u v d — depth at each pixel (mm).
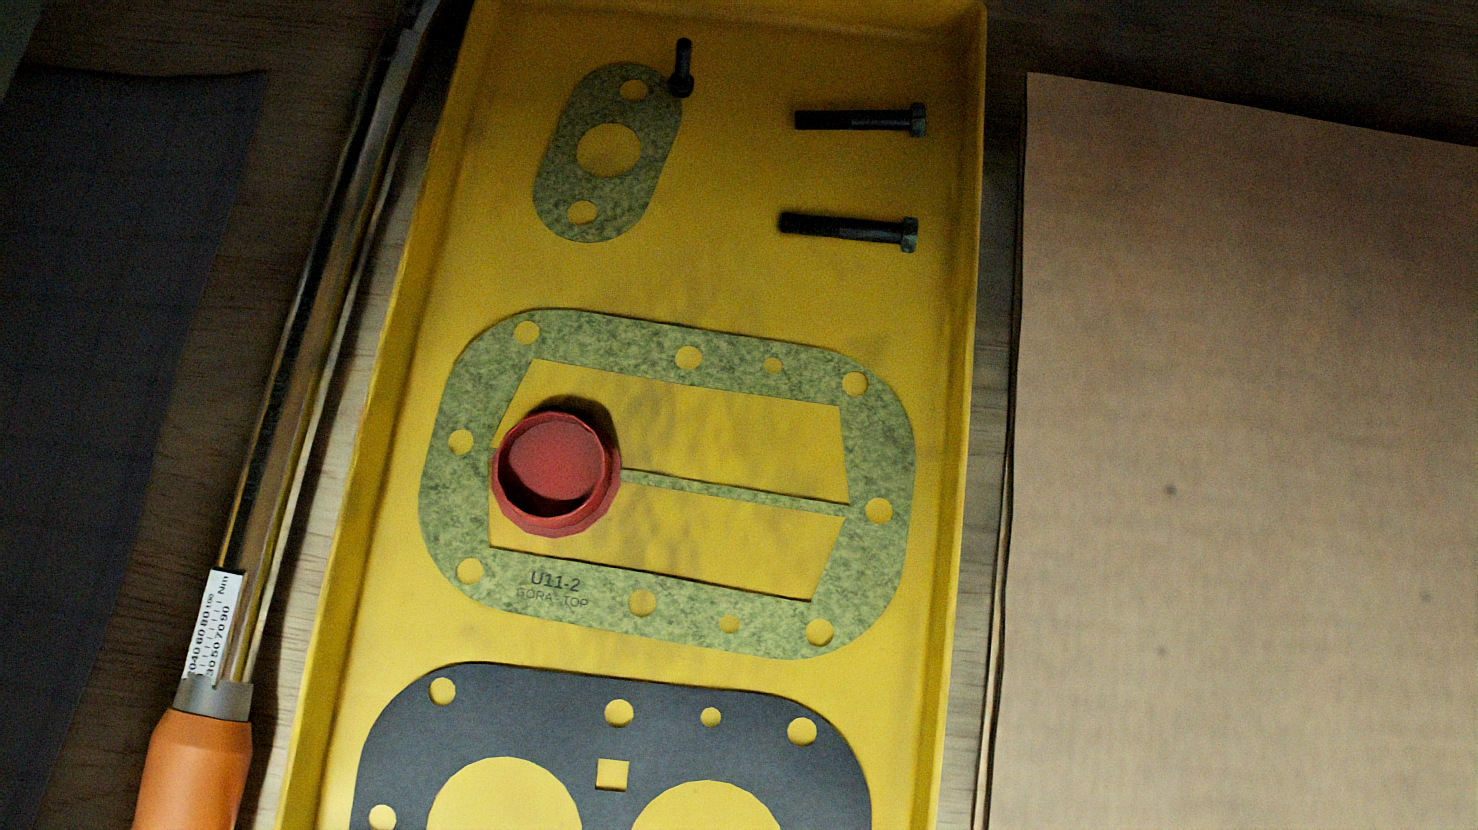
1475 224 346
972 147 356
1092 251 342
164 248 372
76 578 332
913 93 388
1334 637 300
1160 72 396
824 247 368
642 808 307
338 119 390
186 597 332
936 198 374
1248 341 332
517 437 341
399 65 372
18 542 336
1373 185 351
